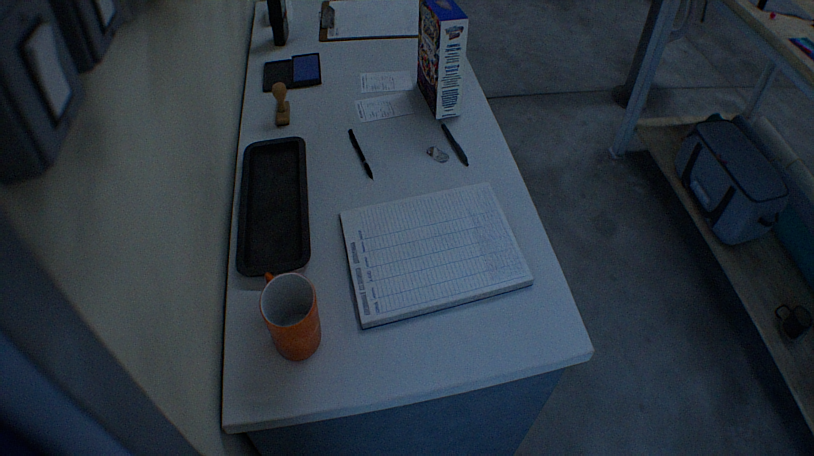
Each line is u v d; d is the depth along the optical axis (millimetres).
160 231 477
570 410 1400
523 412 827
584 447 1328
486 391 710
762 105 2567
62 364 181
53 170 278
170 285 490
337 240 791
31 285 165
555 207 1924
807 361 1314
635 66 2289
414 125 984
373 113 1002
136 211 418
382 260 751
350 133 950
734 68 2821
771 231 1672
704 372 1478
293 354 635
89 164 331
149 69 474
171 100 545
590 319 1603
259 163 894
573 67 2613
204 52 721
